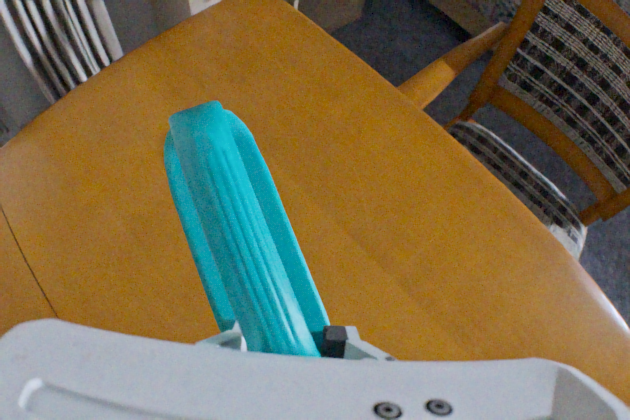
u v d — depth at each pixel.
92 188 0.368
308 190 0.396
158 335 0.322
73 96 0.409
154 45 0.451
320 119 0.432
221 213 0.138
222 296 0.167
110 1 1.027
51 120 0.393
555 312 0.373
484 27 1.378
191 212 0.173
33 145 0.378
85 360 0.093
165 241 0.357
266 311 0.133
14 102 1.002
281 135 0.418
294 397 0.093
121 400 0.080
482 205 0.414
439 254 0.385
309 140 0.419
